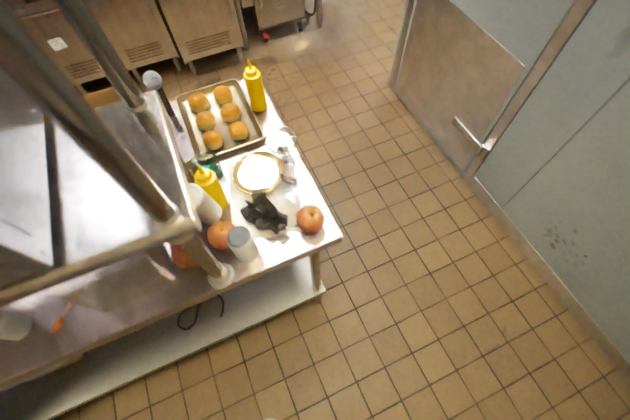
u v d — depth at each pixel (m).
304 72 2.626
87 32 0.533
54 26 2.014
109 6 2.049
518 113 1.566
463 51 1.726
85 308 0.837
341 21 2.943
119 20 2.133
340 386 1.570
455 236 1.933
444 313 1.725
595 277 1.518
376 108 2.430
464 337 1.668
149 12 2.167
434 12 1.812
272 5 2.568
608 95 1.189
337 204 2.045
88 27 0.529
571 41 1.234
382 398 1.544
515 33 1.423
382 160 2.202
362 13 2.997
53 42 2.078
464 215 1.998
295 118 2.392
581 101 1.283
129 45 2.278
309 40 2.819
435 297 1.765
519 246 1.891
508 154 1.716
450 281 1.806
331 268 1.848
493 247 1.898
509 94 1.568
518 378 1.578
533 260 1.831
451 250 1.892
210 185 0.849
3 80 0.564
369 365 1.611
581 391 1.550
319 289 1.478
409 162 2.192
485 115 1.752
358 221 1.987
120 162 0.413
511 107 1.587
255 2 2.498
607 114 1.216
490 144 1.803
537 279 1.806
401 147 2.253
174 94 2.525
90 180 0.598
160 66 2.683
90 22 0.527
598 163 1.312
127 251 0.542
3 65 0.279
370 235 1.942
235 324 1.448
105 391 1.331
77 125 0.348
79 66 2.251
